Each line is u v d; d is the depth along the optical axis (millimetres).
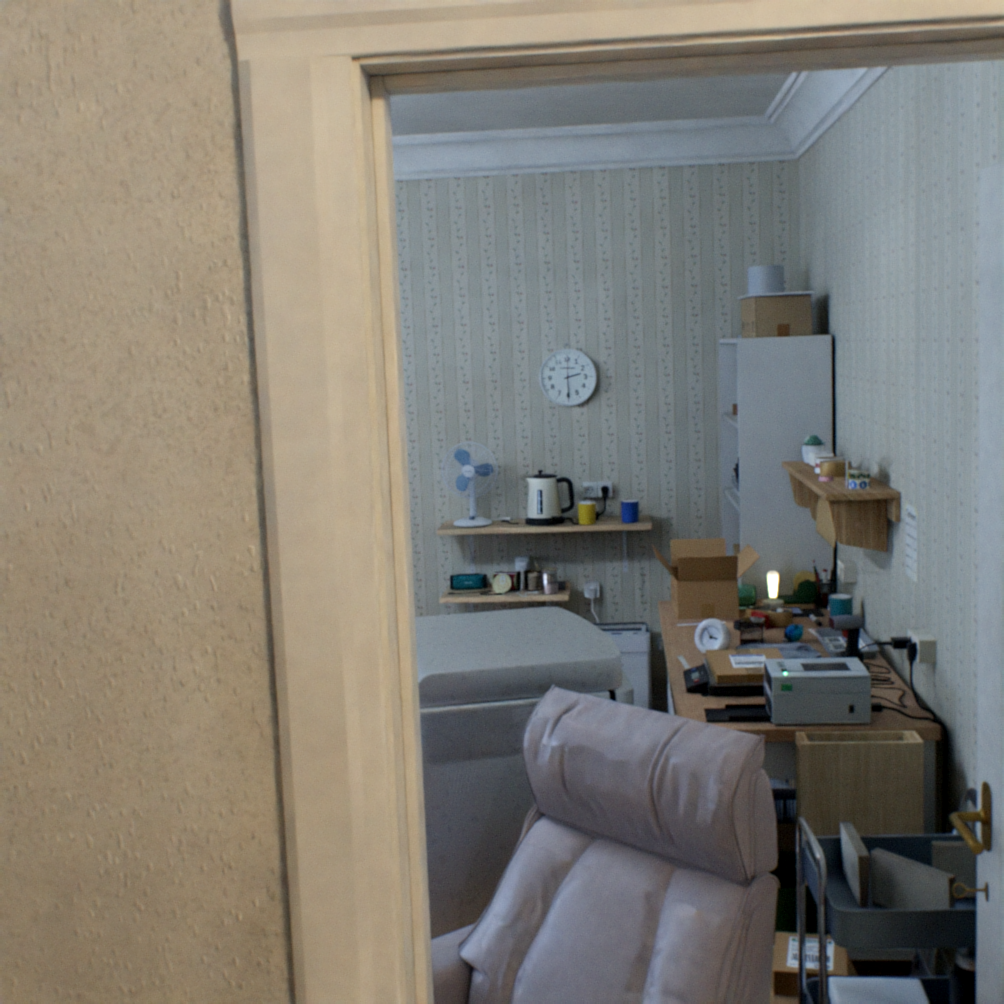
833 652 4030
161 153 1115
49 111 1120
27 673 1185
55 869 1207
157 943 1207
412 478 6128
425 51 1078
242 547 1152
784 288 5865
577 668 3467
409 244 5993
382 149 1140
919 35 1064
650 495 6036
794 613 4666
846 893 2573
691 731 2375
